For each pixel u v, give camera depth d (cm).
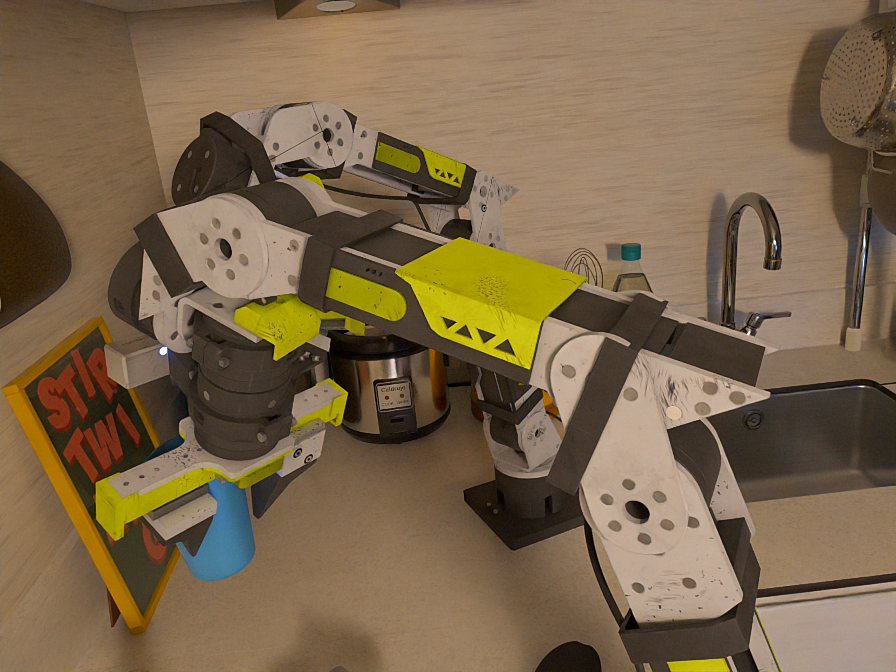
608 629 78.1
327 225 39.3
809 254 140.7
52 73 91.3
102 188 102.8
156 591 89.2
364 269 35.2
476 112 127.9
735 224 126.8
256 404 44.8
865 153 135.0
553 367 32.3
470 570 89.4
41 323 82.2
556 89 127.6
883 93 103.5
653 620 35.0
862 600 85.7
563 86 127.5
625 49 126.2
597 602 82.1
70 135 94.5
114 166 107.9
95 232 98.9
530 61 125.8
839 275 142.6
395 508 103.9
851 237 140.2
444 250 37.6
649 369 30.6
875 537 88.5
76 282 91.8
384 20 122.1
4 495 71.7
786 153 134.0
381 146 66.6
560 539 93.7
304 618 83.9
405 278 34.1
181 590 90.7
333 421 56.9
